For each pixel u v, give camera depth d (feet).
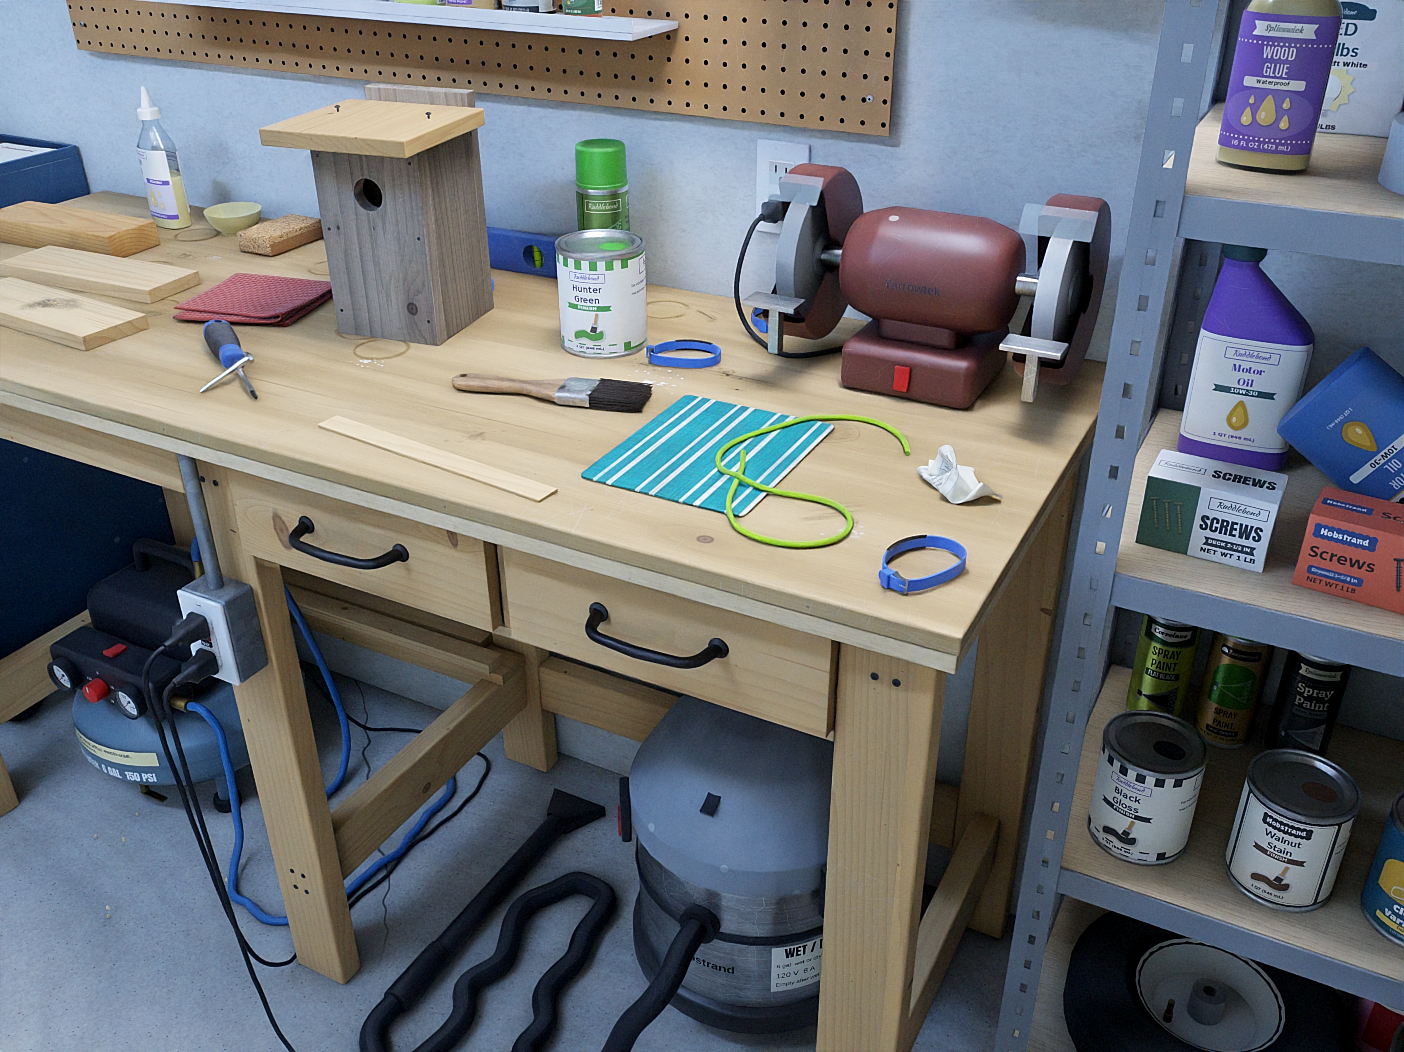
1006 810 5.710
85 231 5.846
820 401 4.438
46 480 7.216
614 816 6.844
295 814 5.378
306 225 6.035
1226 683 4.682
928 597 3.329
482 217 5.064
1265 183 3.213
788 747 5.076
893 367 4.390
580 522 3.687
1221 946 4.095
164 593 6.603
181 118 6.475
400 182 4.619
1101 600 3.733
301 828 5.406
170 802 6.952
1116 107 4.353
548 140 5.494
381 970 5.938
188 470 4.494
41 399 4.600
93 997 5.807
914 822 3.738
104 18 6.317
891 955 4.038
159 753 6.491
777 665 3.663
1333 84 3.648
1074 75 4.370
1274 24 3.139
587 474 3.932
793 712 3.716
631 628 3.876
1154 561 3.737
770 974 5.296
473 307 5.114
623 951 6.032
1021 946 4.496
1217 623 3.600
